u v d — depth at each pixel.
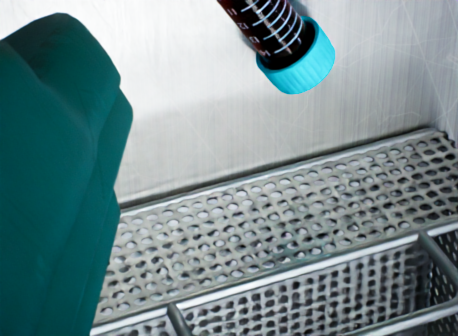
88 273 0.074
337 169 0.379
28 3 0.316
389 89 0.380
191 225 0.361
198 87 0.352
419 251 0.425
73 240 0.074
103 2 0.324
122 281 0.340
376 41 0.367
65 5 0.320
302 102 0.370
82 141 0.082
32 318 0.061
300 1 0.348
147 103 0.348
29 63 0.090
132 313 0.327
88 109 0.089
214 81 0.353
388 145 0.389
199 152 0.366
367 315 0.435
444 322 0.433
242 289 0.335
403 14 0.365
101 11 0.325
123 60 0.337
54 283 0.068
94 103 0.091
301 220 0.359
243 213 0.364
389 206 0.407
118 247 0.372
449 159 0.395
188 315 0.404
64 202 0.073
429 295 0.440
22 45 0.095
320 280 0.415
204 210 0.366
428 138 0.391
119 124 0.096
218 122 0.362
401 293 0.433
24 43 0.096
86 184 0.079
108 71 0.098
